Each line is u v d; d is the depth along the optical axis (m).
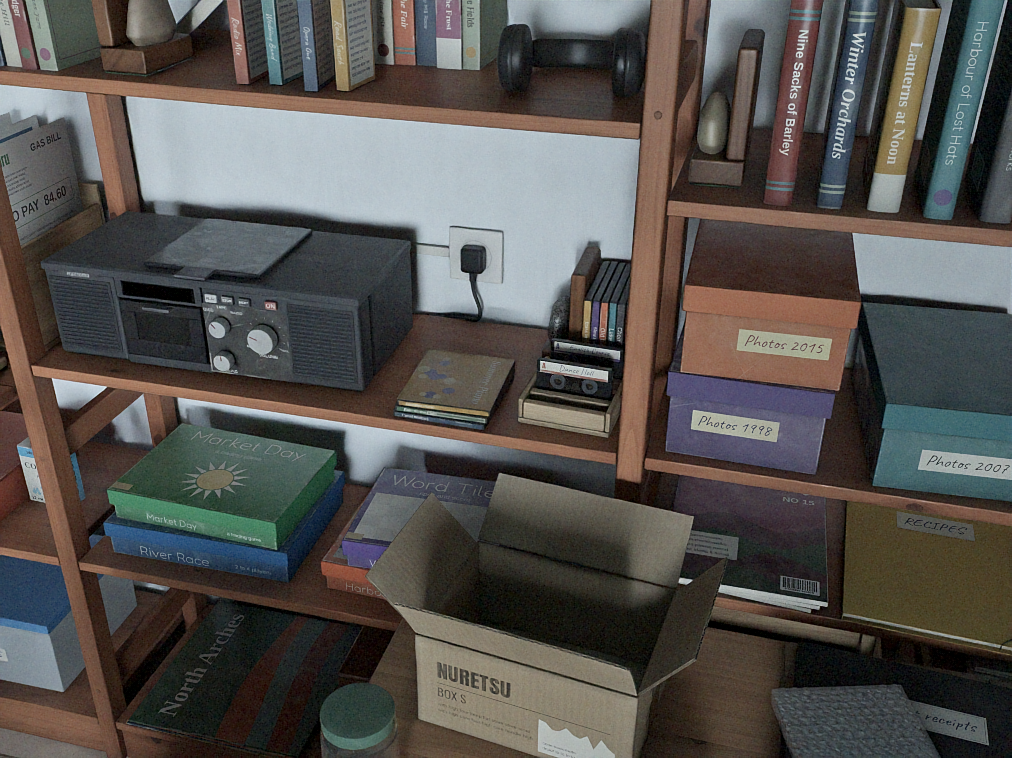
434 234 1.587
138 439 1.951
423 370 1.409
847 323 1.152
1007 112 1.015
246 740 1.765
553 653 1.013
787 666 1.256
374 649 1.679
